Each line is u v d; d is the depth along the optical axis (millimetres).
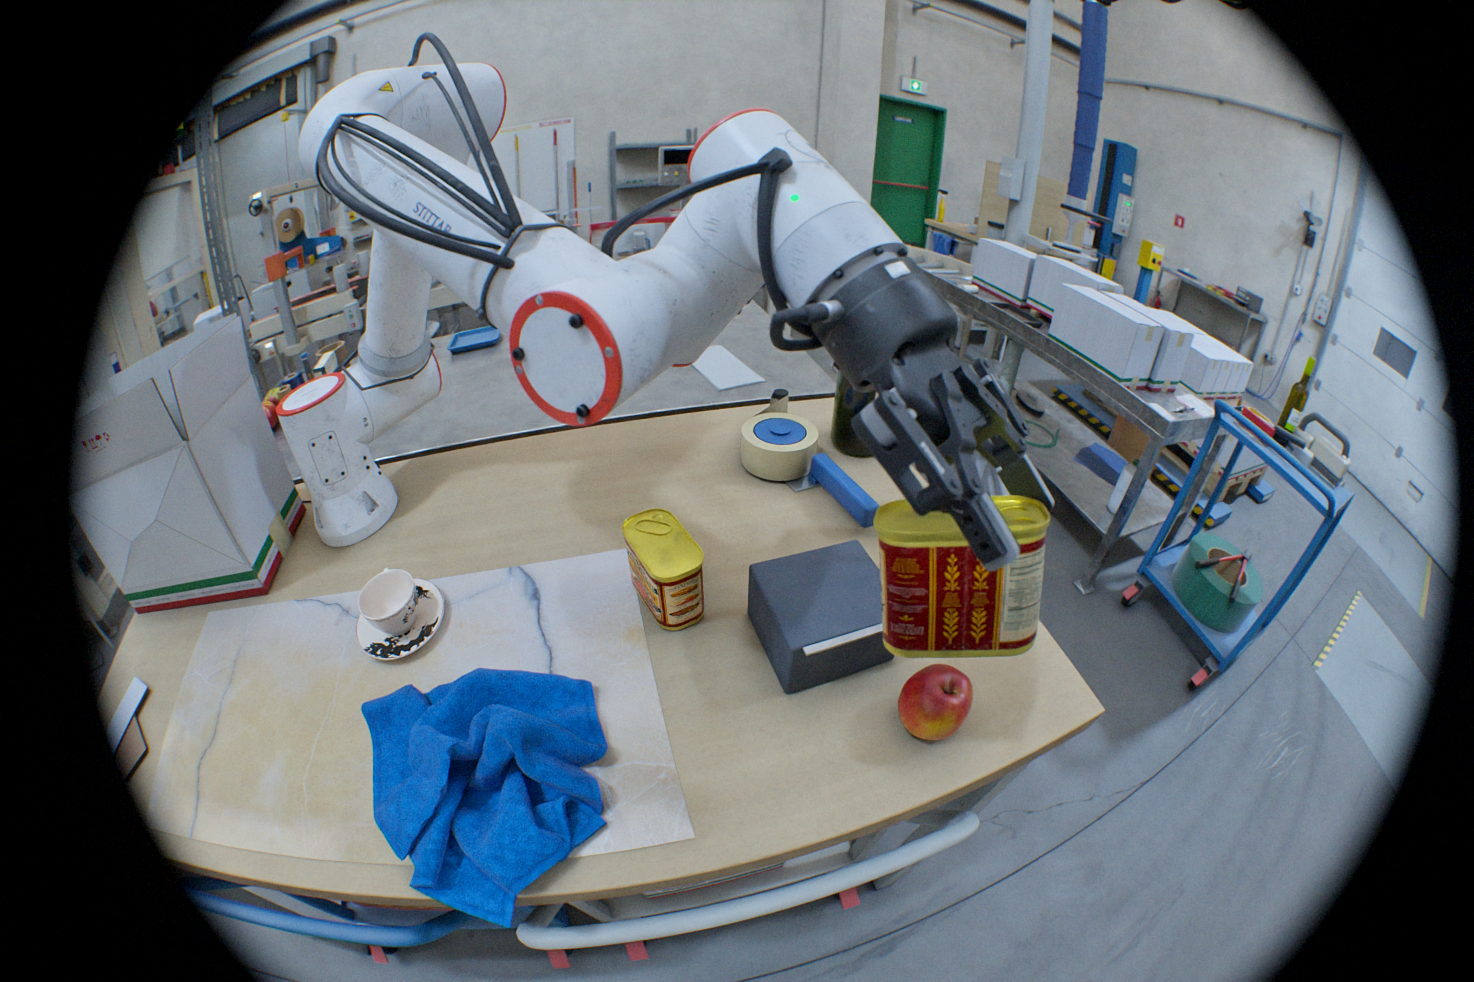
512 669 481
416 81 298
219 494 408
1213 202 3855
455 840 327
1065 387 3056
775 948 867
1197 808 1012
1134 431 2215
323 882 257
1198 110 3424
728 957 845
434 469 744
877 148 5103
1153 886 860
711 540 650
